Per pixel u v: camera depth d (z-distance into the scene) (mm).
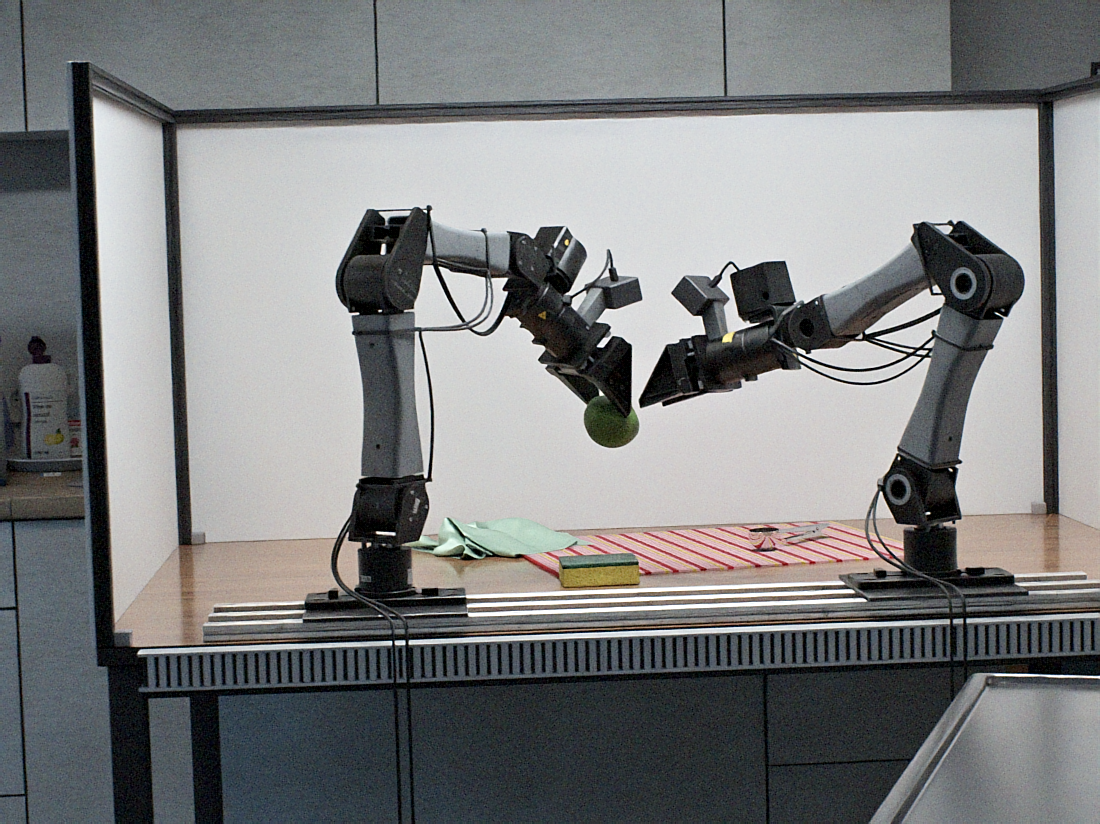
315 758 3716
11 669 3674
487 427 3575
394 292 2673
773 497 3609
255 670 2608
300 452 3560
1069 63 4330
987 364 3614
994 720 1842
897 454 2758
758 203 3575
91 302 2599
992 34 4317
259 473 3559
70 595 3672
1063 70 4330
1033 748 1737
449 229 2767
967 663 2693
